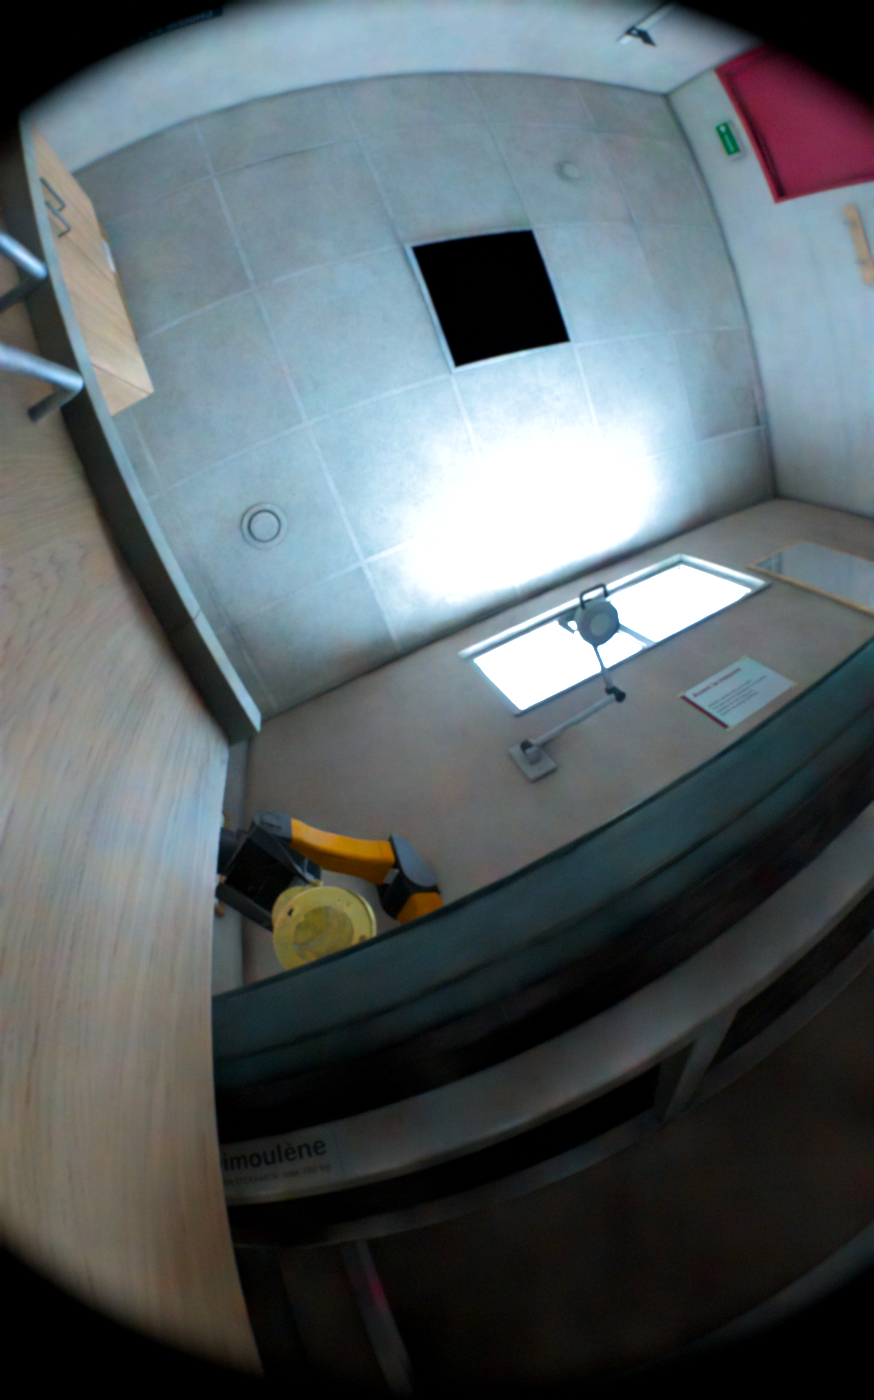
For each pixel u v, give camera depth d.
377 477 1.795
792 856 0.204
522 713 1.514
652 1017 0.187
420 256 1.425
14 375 0.157
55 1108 0.062
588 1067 0.177
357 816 1.360
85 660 0.184
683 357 1.918
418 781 1.409
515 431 1.874
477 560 2.070
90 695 0.179
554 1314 0.277
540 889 0.225
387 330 1.548
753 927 0.203
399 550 1.948
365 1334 0.272
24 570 0.152
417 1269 0.382
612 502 2.146
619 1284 0.297
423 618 2.106
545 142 1.258
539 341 1.710
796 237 1.288
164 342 1.304
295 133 1.017
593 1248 0.364
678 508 2.272
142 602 0.275
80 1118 0.067
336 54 0.722
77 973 0.101
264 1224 0.358
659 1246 0.334
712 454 2.198
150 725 0.227
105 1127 0.072
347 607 1.980
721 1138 0.448
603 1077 0.171
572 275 1.615
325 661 2.046
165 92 0.606
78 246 0.643
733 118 0.990
